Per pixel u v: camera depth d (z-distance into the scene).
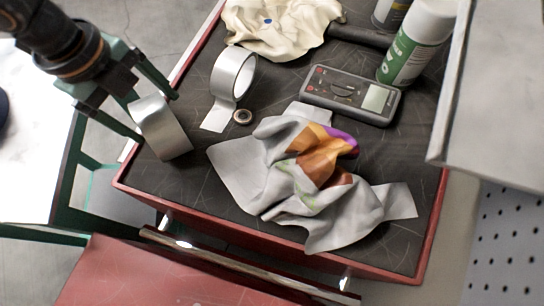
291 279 0.524
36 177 0.501
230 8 0.600
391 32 0.632
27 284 1.343
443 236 0.450
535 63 0.284
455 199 0.460
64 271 1.364
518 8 0.310
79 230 0.563
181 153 0.492
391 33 0.631
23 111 0.547
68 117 0.541
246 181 0.504
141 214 1.208
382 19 0.611
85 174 1.532
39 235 0.996
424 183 0.516
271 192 0.468
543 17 0.239
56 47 0.292
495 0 0.314
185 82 0.593
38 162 0.511
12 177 0.502
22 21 0.254
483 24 0.302
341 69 0.600
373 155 0.535
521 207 0.274
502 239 0.283
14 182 0.499
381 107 0.536
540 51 0.289
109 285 0.544
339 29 0.602
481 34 0.297
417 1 0.414
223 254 0.542
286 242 0.476
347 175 0.443
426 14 0.410
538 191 0.240
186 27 1.860
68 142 0.532
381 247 0.480
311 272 1.356
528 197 0.270
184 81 0.594
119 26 1.875
